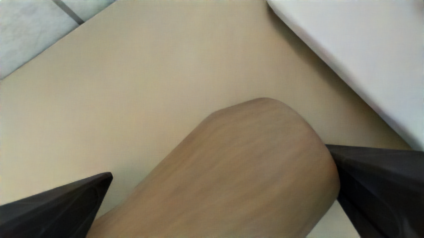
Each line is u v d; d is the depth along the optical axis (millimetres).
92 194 63
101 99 97
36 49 110
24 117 102
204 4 98
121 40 101
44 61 106
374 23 66
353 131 77
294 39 88
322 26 68
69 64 104
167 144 88
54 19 103
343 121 79
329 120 79
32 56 112
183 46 96
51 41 111
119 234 51
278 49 88
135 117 92
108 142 92
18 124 101
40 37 106
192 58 94
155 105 92
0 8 88
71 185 61
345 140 77
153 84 94
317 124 80
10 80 107
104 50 102
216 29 95
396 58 63
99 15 107
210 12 97
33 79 105
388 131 76
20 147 99
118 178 88
